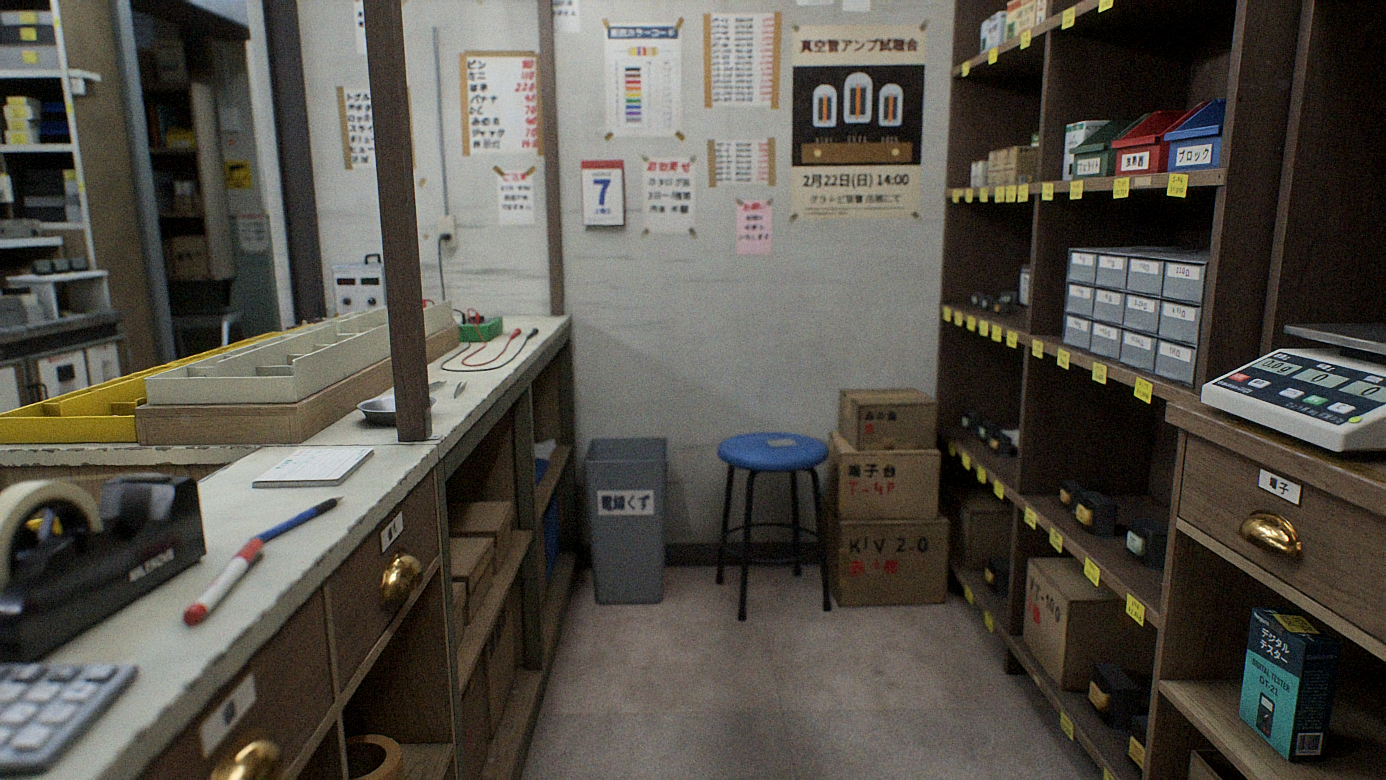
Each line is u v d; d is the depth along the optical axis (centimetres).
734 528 253.4
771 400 258.4
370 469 101.8
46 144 298.3
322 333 145.9
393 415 121.3
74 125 295.0
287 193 244.7
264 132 241.8
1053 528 176.1
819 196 246.6
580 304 252.2
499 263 249.6
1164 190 165.0
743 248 249.2
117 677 54.8
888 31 237.9
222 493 93.6
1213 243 122.7
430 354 172.5
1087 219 183.3
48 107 299.2
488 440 185.5
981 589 226.8
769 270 250.7
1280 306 119.0
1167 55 176.9
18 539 59.4
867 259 250.4
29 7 310.5
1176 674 130.0
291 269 247.4
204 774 58.1
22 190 306.2
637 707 192.6
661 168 244.5
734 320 253.5
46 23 294.0
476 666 157.1
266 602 67.2
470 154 243.5
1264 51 116.3
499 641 176.8
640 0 235.8
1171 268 137.1
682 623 231.5
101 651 59.9
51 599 59.5
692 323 253.6
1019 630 202.1
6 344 254.0
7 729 48.3
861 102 241.5
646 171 244.7
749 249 249.3
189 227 471.0
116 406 123.9
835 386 257.8
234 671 61.1
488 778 158.0
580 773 170.2
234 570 70.4
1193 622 128.3
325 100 240.2
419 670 117.6
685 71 239.6
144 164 328.9
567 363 251.6
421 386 112.5
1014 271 248.9
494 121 241.7
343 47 237.5
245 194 468.5
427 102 240.6
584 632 227.1
